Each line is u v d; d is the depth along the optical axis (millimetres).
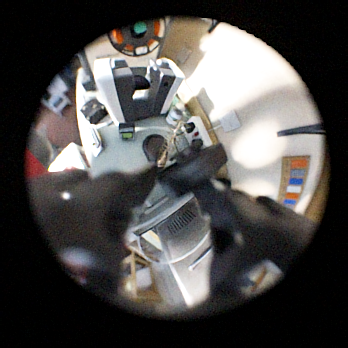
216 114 299
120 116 177
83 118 152
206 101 293
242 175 337
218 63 121
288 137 95
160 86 141
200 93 285
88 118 139
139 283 446
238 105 195
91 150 189
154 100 196
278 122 106
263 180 237
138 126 276
